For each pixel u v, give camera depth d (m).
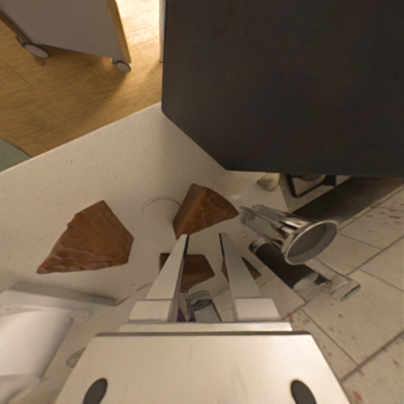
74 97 0.667
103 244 0.136
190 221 0.162
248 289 0.077
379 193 0.459
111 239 0.149
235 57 0.055
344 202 0.490
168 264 0.100
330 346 0.237
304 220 0.179
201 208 0.158
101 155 0.153
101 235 0.135
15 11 0.412
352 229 0.397
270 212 0.224
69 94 0.657
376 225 0.378
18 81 0.590
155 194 0.195
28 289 0.183
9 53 0.552
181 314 0.310
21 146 0.680
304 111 0.058
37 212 0.157
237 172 0.226
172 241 0.246
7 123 0.632
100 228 0.139
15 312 0.181
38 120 0.660
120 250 0.156
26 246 0.169
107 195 0.174
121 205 0.186
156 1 0.620
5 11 0.412
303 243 0.194
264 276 0.384
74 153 0.144
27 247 0.170
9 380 0.143
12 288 0.173
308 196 0.383
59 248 0.124
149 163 0.174
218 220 0.175
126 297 0.270
